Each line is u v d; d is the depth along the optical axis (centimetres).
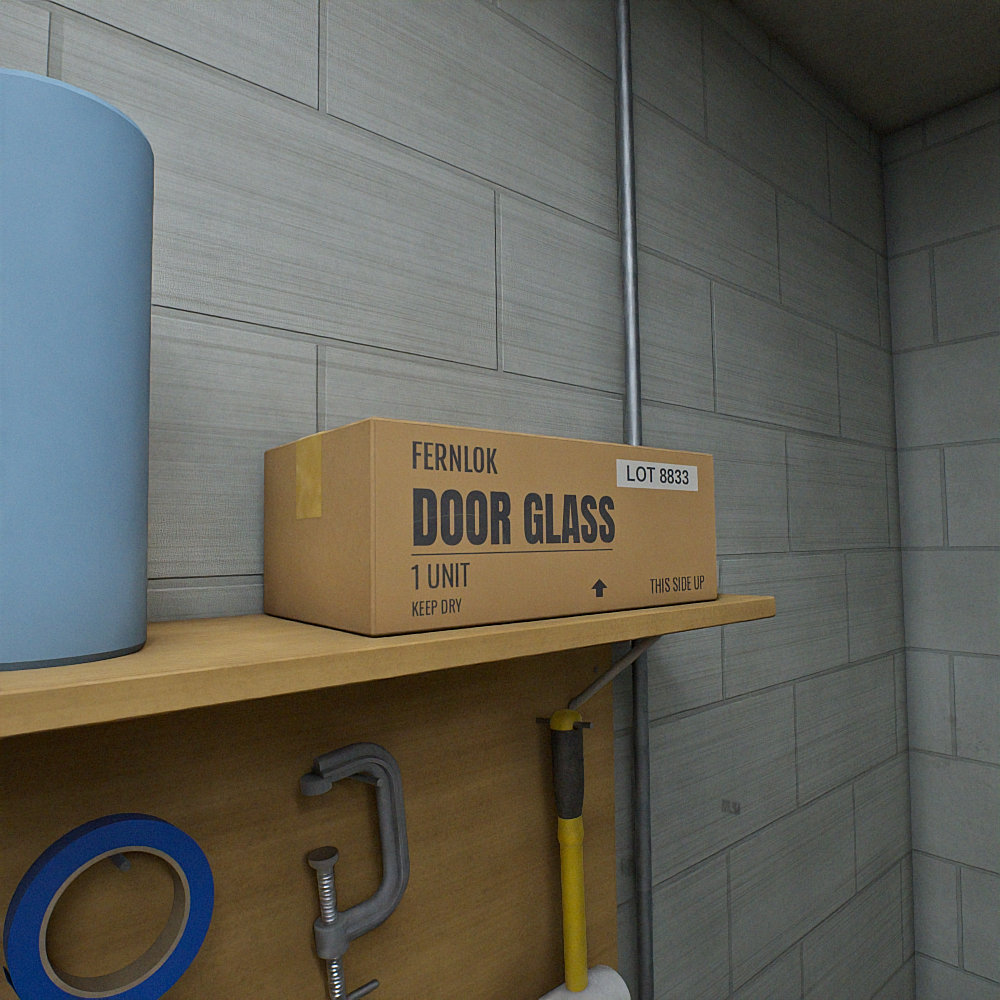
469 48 72.5
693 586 58.7
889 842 131.3
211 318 54.0
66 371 32.5
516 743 69.4
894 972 130.5
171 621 50.2
